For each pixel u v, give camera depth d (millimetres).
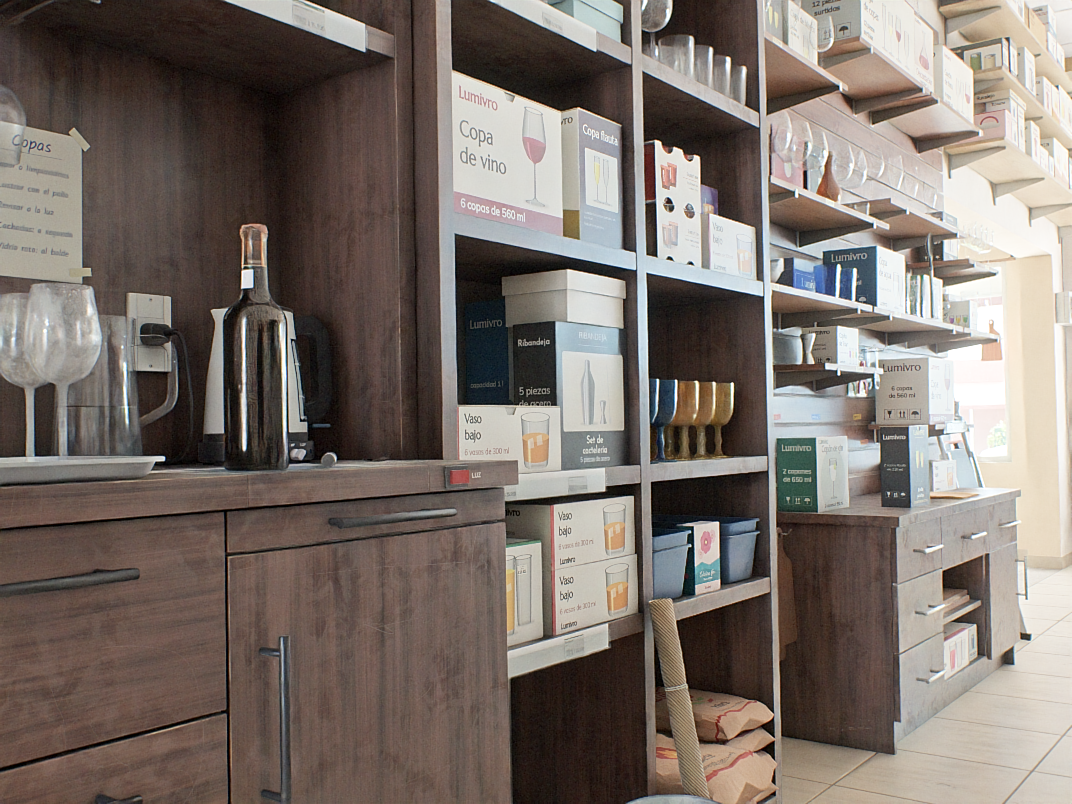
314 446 1766
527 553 1844
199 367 1690
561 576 1904
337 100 1740
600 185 2055
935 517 3275
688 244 2317
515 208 1834
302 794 1245
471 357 2176
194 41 1572
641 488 2107
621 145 2121
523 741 2278
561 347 1946
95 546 1049
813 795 2716
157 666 1100
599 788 2160
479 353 2163
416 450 1671
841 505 3347
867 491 4007
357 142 1710
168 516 1116
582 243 1970
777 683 2570
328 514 1290
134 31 1528
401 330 1652
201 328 1695
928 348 4647
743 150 2614
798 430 3520
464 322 2217
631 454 2121
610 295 2075
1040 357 6836
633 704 2113
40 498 983
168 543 1115
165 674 1107
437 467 1413
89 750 1038
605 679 2153
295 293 1798
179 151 1672
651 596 2123
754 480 2589
